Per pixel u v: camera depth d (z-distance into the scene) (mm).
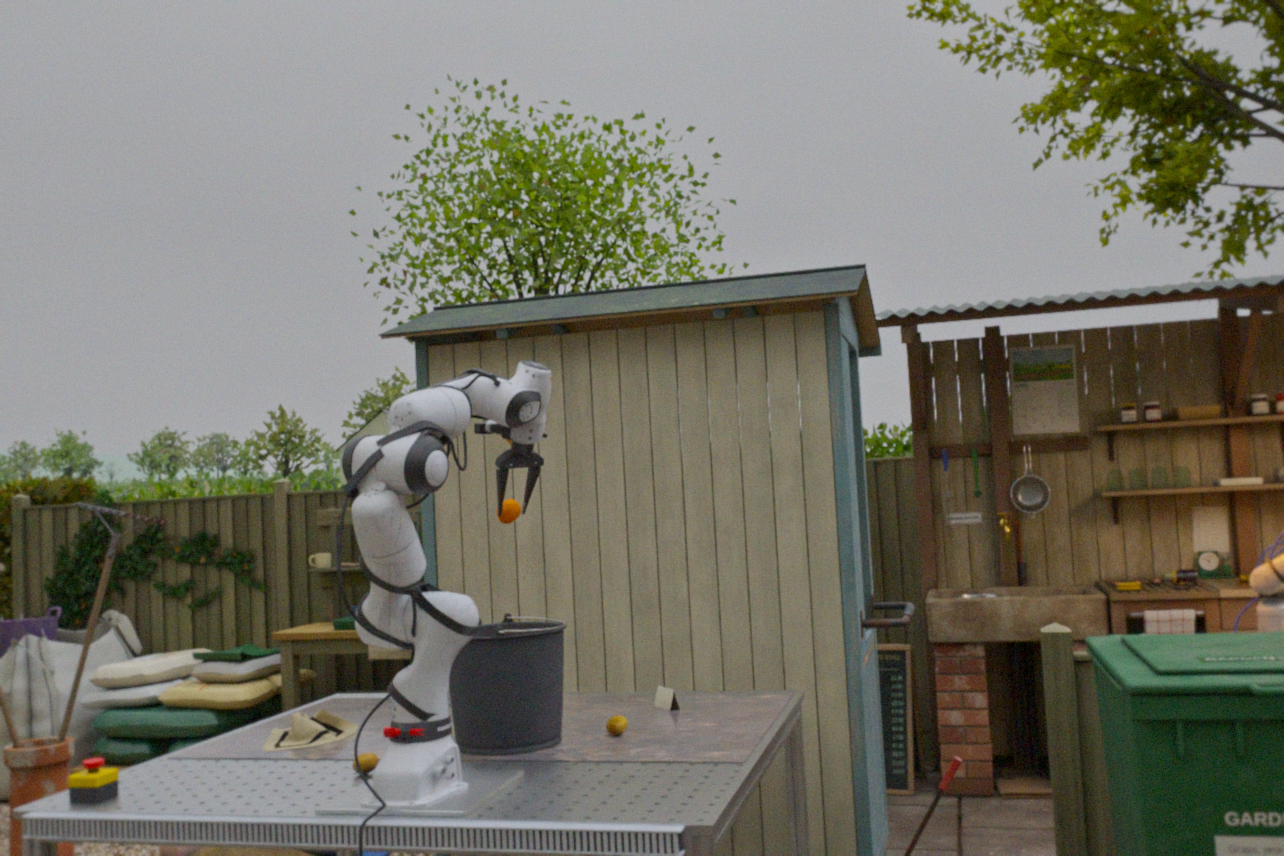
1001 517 5586
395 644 2315
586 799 2224
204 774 2610
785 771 3513
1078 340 5596
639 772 2415
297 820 2195
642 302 3700
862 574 4036
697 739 2689
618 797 2226
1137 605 4947
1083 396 5580
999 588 5536
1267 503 5356
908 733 5271
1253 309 4838
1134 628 5484
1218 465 5416
